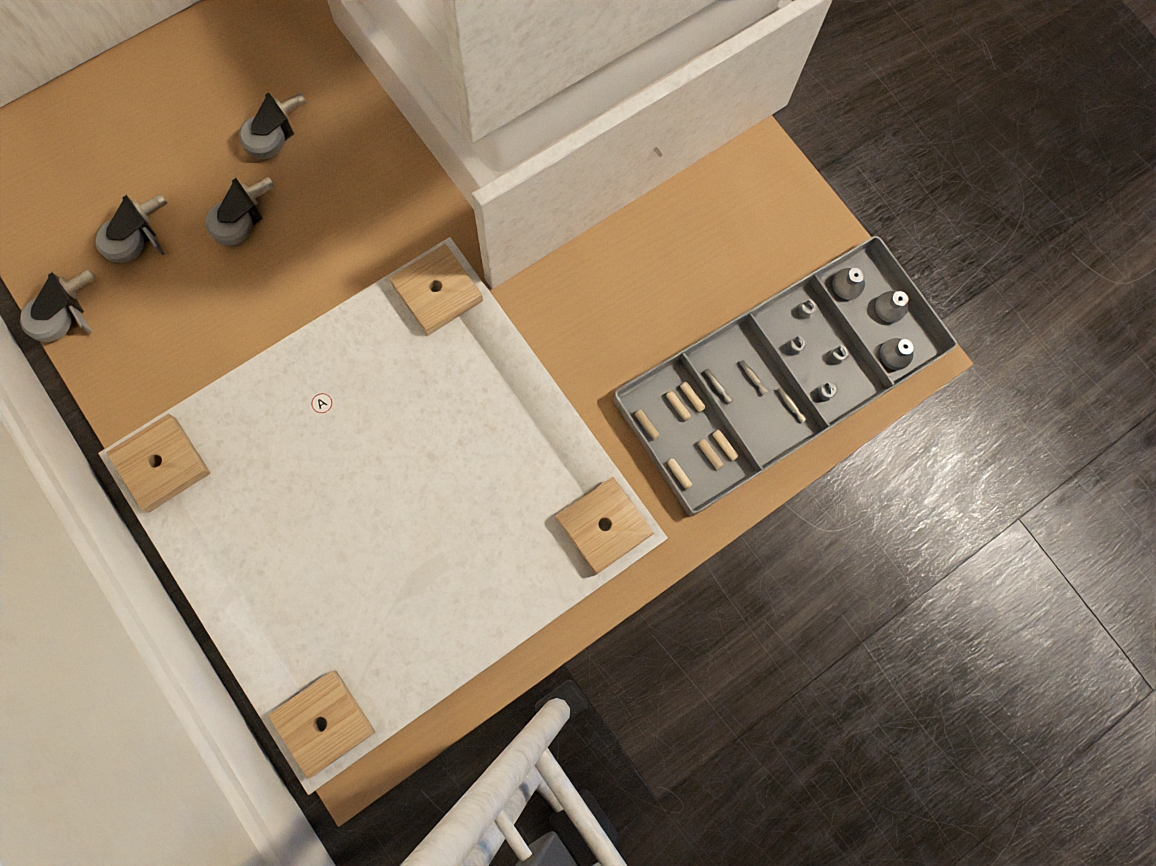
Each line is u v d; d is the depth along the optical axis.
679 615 0.770
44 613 0.550
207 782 0.615
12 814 0.401
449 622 0.735
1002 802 0.750
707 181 0.857
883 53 0.908
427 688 0.722
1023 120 0.901
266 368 0.774
